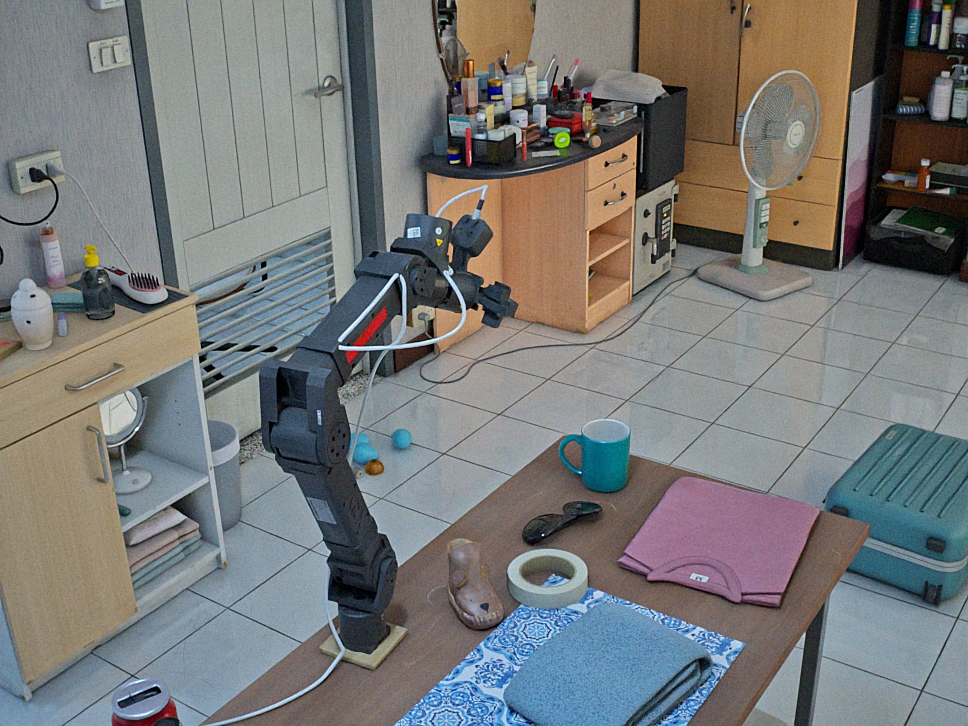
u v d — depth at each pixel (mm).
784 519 1764
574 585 1609
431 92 3843
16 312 2337
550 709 1380
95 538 2568
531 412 3726
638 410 3720
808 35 4475
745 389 3836
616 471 1861
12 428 2320
